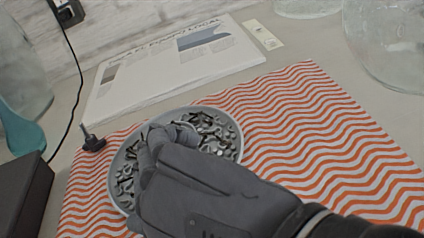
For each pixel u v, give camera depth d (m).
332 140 0.337
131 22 0.784
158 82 0.551
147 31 0.814
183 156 0.161
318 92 0.411
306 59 0.488
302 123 0.374
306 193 0.295
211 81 0.521
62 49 0.780
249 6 0.766
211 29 0.681
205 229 0.148
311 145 0.342
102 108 0.546
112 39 0.800
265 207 0.138
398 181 0.269
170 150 0.164
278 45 0.552
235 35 0.616
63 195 0.406
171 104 0.503
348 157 0.312
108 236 0.325
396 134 0.314
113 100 0.556
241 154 0.338
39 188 0.378
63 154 0.488
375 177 0.282
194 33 0.689
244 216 0.139
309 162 0.324
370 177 0.284
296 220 0.125
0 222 0.299
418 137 0.301
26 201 0.342
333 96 0.395
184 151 0.164
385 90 0.374
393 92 0.367
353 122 0.348
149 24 0.801
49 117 0.622
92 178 0.413
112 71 0.671
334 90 0.405
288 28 0.598
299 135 0.360
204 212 0.150
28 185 0.349
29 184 0.352
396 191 0.262
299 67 0.474
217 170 0.152
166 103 0.510
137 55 0.694
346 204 0.271
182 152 0.163
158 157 0.165
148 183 0.171
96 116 0.530
